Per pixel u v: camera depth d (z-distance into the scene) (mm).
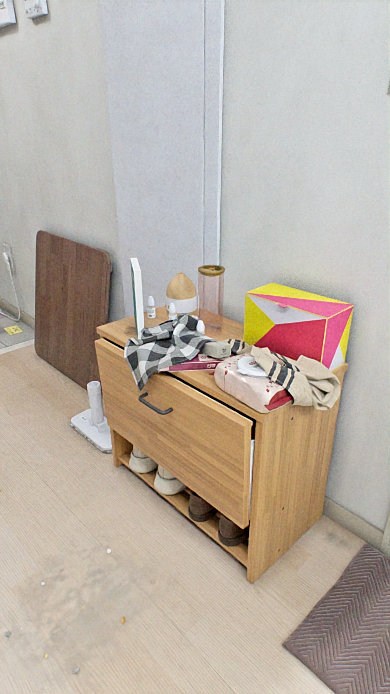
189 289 1331
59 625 1041
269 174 1115
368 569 1156
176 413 1086
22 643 1008
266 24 1006
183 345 1125
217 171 1216
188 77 1190
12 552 1216
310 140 1011
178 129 1270
